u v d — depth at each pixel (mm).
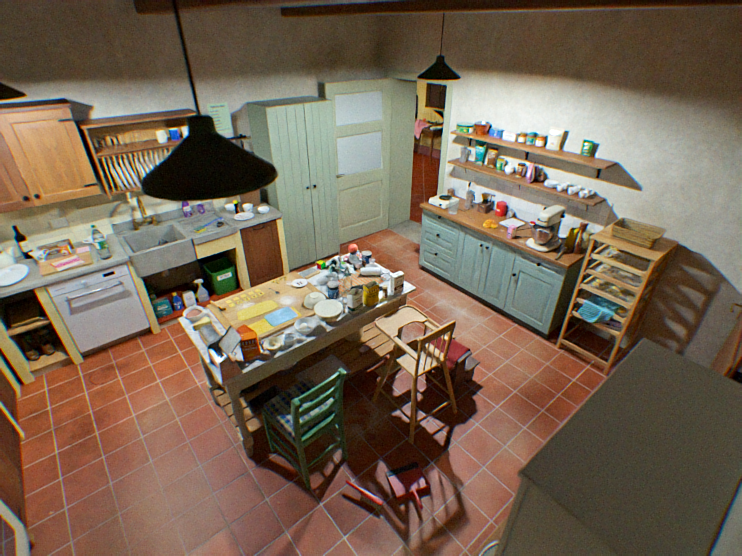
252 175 969
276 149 4173
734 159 2770
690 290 3250
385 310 3166
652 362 1085
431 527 2466
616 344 3373
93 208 3718
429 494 2641
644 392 995
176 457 2858
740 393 993
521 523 897
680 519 738
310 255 5059
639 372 1053
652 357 1101
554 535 825
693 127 2883
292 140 4247
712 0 1654
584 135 3477
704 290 3174
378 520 2500
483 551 1572
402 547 2370
